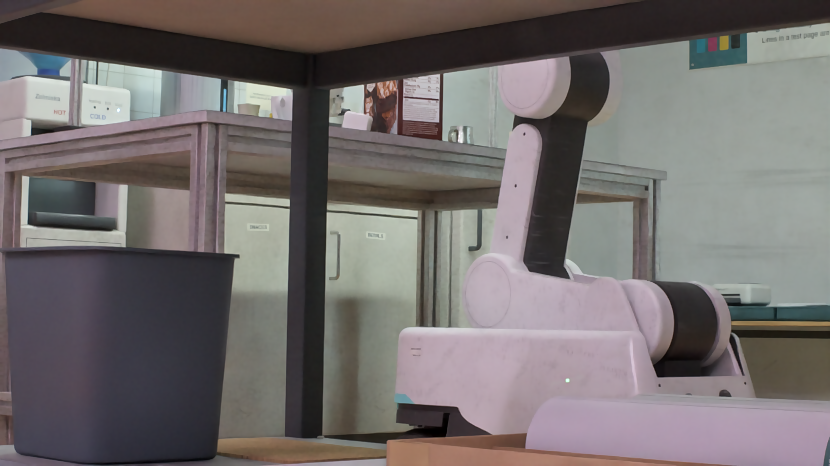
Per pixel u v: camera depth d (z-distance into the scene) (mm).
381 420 4290
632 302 2769
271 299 4041
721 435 1315
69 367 1742
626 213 5764
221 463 1804
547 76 2957
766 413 1308
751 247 5361
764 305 5050
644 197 3631
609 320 2773
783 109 5293
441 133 3336
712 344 2820
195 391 1822
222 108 4133
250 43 2201
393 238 4338
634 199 3671
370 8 1943
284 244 4075
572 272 3112
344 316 4209
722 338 2832
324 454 1919
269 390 4028
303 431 2248
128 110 3910
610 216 5767
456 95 5234
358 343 4241
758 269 5336
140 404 1764
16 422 1818
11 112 3743
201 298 1825
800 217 5224
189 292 1812
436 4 1911
